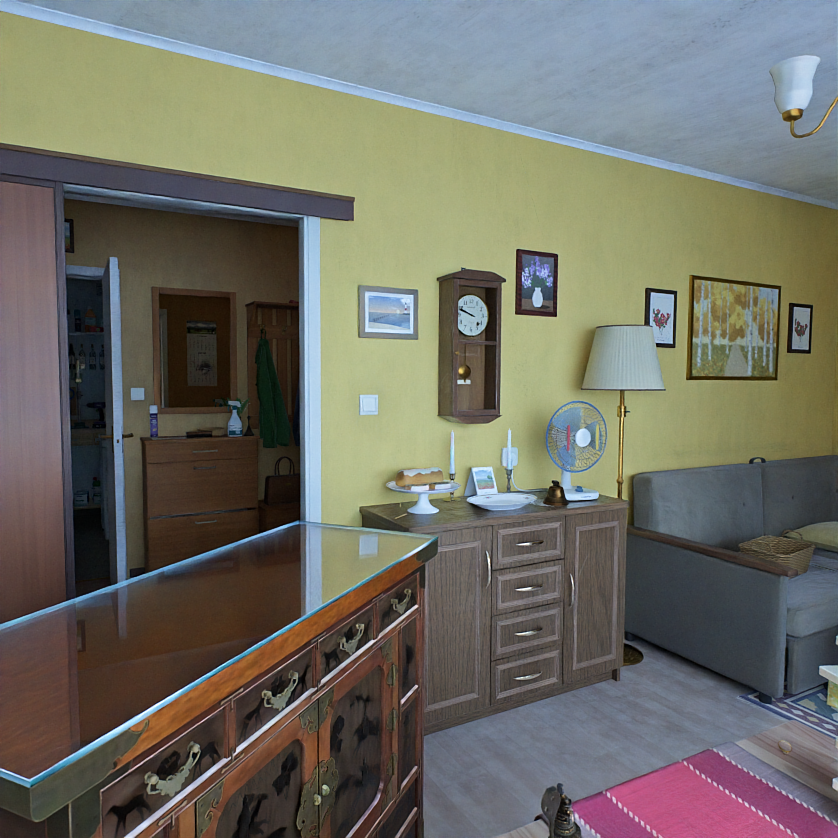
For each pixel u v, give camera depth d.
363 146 2.546
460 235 2.788
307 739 1.107
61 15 2.012
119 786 0.745
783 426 4.013
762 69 2.353
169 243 4.291
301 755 1.107
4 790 0.642
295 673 1.054
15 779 0.633
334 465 2.566
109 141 2.113
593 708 2.602
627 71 2.373
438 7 1.971
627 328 2.889
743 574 2.694
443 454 2.811
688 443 3.590
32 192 1.957
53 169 1.960
